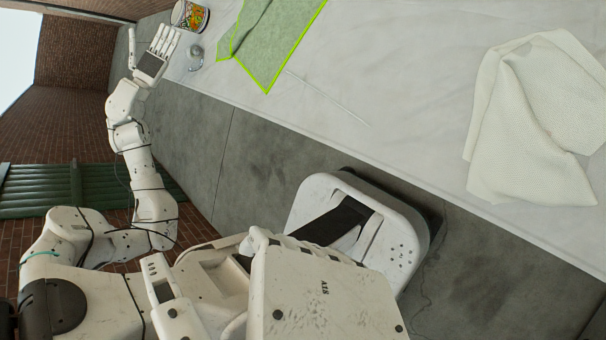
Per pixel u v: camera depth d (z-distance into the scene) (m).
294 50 0.442
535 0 0.196
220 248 0.556
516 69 0.213
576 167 0.166
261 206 1.705
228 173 1.948
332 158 1.329
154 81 0.620
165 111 2.846
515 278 0.770
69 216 0.401
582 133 0.176
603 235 0.165
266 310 0.094
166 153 2.824
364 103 0.359
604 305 0.474
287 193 1.545
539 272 0.709
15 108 2.943
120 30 5.658
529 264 0.737
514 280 0.771
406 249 0.714
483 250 0.862
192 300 0.389
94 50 5.696
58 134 2.702
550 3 0.185
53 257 0.307
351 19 0.363
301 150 1.463
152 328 0.321
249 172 1.776
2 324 0.180
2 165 1.528
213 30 0.632
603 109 0.157
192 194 2.381
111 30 5.805
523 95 0.200
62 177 1.858
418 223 0.761
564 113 0.188
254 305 0.104
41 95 4.107
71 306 0.249
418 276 1.040
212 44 0.633
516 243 0.777
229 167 1.936
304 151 1.449
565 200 0.182
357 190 0.835
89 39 5.453
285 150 1.544
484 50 0.247
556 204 0.190
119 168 2.436
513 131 0.207
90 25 5.297
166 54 0.618
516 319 0.748
